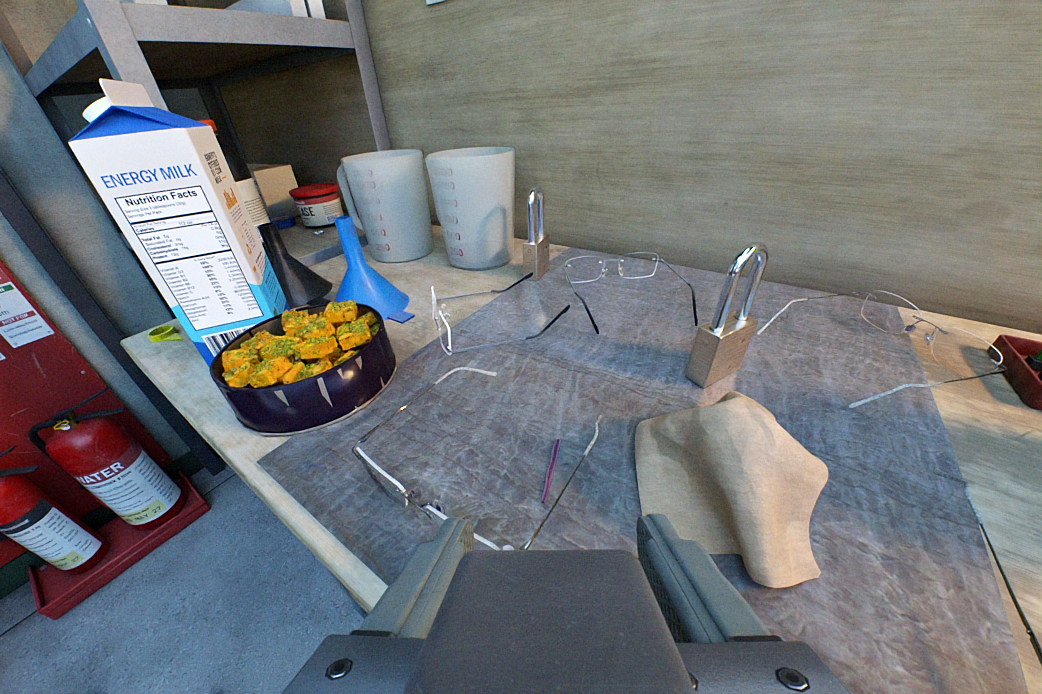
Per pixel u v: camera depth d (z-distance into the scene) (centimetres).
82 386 103.4
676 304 44.0
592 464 25.7
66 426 93.8
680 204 50.6
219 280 34.9
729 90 41.3
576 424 28.9
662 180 50.4
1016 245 33.6
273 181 89.9
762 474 18.3
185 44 59.4
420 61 62.4
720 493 19.7
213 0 85.1
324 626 93.4
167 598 100.4
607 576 5.4
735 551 19.9
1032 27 26.7
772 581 17.0
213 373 29.7
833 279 44.5
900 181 36.6
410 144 73.2
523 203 65.3
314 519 23.8
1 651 89.6
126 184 28.7
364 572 20.8
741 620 8.1
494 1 50.8
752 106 40.8
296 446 28.7
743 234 48.0
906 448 24.7
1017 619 16.2
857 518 21.0
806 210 42.7
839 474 23.5
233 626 94.1
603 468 25.3
